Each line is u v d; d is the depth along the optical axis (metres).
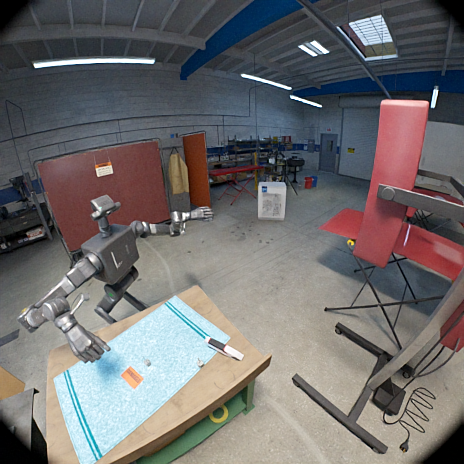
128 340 0.675
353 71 5.042
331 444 0.710
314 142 9.173
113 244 0.881
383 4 1.755
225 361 0.616
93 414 0.384
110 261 0.864
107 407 0.416
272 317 1.756
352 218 1.754
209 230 3.590
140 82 4.236
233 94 6.192
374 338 1.353
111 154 2.436
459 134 2.355
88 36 2.130
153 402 0.459
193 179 3.837
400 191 0.348
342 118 7.450
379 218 0.422
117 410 0.414
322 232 3.307
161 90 4.686
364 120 6.704
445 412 0.617
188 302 0.900
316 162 9.530
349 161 7.971
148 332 0.722
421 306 1.525
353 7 2.072
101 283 2.218
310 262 2.531
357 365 1.169
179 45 3.440
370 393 0.871
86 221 2.489
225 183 7.173
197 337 0.712
